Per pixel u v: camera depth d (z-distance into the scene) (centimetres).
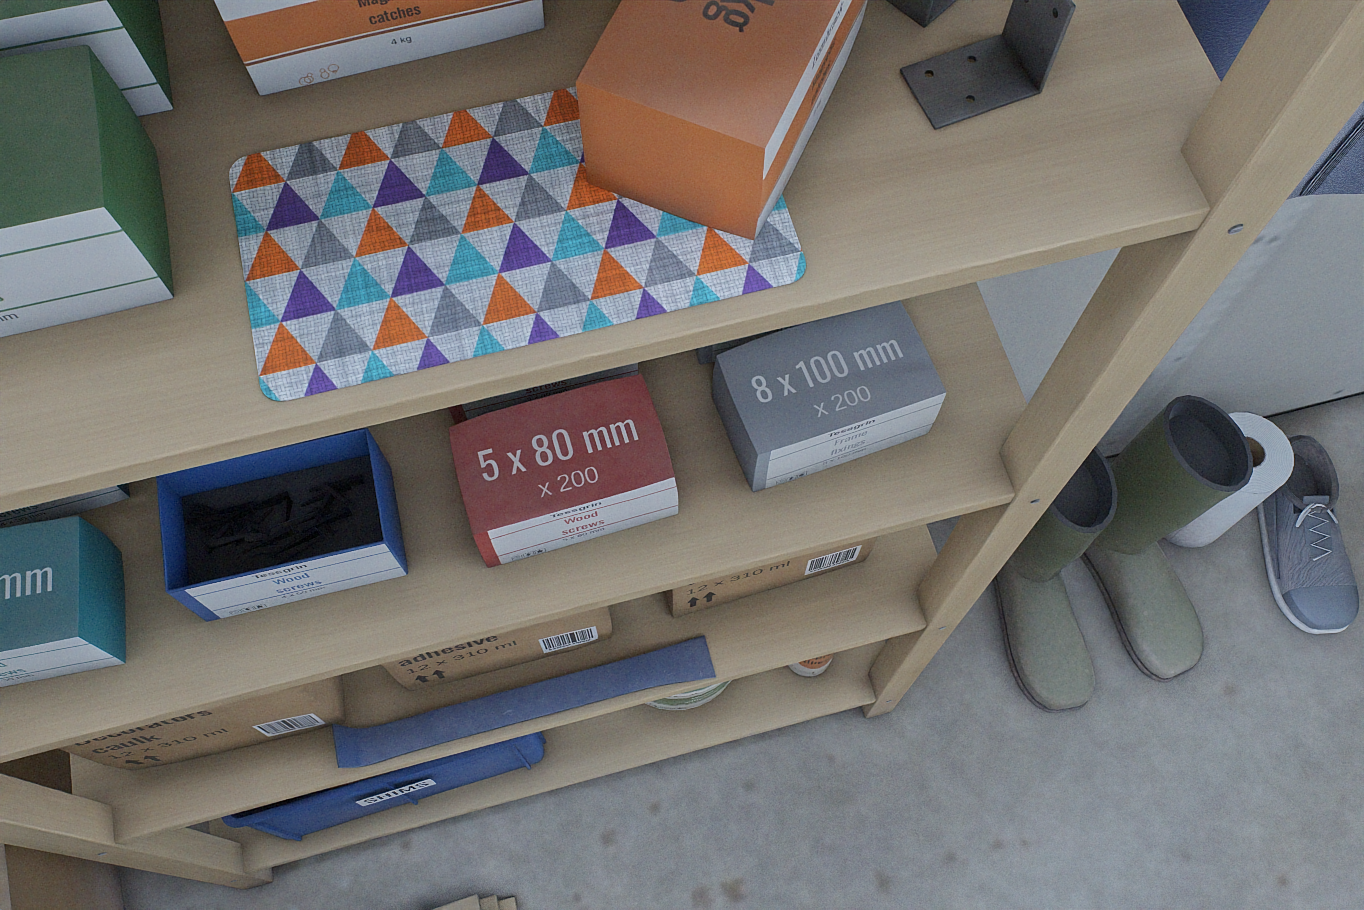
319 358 56.0
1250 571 183.3
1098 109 61.5
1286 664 177.8
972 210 59.2
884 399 89.0
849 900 165.2
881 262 58.1
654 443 87.7
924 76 62.0
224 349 56.3
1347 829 168.8
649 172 56.6
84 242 52.1
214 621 90.3
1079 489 152.8
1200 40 76.3
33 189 50.9
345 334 56.4
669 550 92.3
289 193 59.5
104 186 51.1
